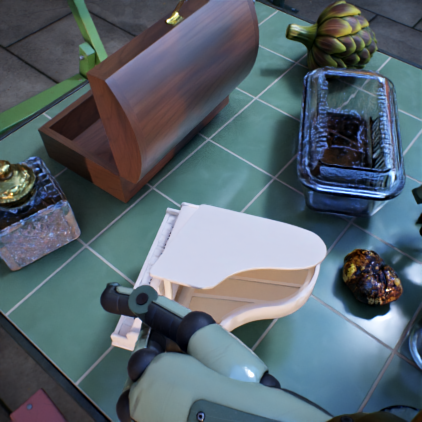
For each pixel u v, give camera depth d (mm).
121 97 379
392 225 488
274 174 531
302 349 408
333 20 565
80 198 510
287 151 553
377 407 379
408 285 446
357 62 585
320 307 432
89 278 450
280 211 499
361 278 420
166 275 289
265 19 725
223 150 554
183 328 197
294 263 328
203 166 538
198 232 351
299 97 613
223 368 177
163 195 512
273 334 416
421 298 438
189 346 190
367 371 396
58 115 526
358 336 415
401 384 390
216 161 543
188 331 196
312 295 439
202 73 446
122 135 410
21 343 410
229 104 604
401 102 607
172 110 427
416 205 504
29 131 573
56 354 405
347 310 430
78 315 427
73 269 456
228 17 458
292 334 416
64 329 419
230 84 506
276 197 511
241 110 597
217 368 178
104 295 220
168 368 181
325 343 411
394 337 415
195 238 341
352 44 565
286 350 407
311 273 366
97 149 546
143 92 394
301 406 164
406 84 629
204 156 548
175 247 324
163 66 406
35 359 402
